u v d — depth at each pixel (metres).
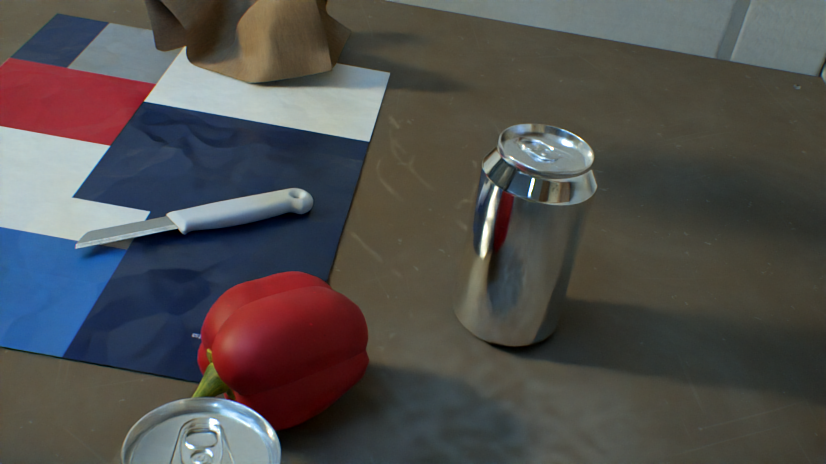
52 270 0.609
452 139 0.816
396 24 0.990
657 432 0.571
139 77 0.823
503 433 0.553
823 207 0.813
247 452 0.356
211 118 0.786
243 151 0.753
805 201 0.817
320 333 0.500
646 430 0.571
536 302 0.585
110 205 0.672
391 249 0.679
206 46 0.870
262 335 0.484
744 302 0.688
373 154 0.779
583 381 0.598
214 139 0.761
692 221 0.766
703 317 0.667
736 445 0.572
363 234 0.689
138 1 0.947
